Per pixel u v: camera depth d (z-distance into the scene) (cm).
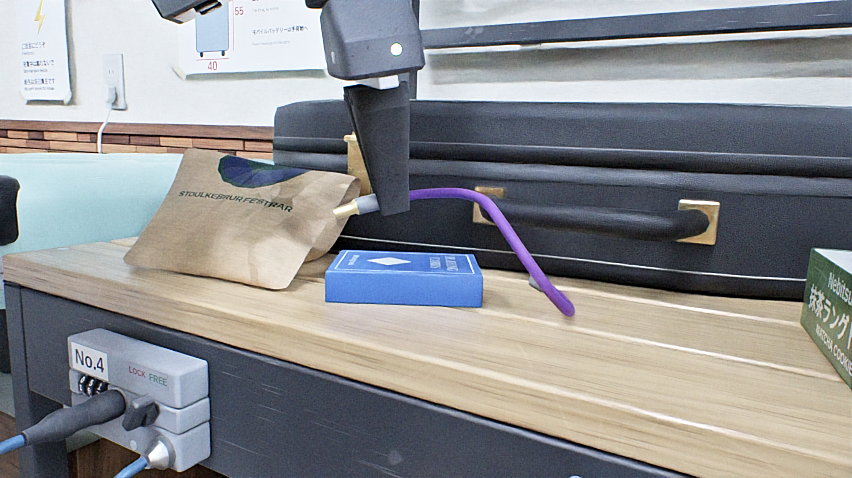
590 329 30.1
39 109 144.5
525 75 82.5
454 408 25.2
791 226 36.1
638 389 22.6
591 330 30.0
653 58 74.0
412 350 26.0
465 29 80.3
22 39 141.4
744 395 22.5
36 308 40.7
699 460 20.1
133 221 64.8
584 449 22.2
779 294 37.0
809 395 22.7
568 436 22.4
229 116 112.4
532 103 41.2
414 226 44.0
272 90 106.1
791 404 21.8
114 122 128.2
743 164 35.7
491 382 23.7
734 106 36.2
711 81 71.1
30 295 40.9
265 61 104.0
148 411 31.0
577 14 77.9
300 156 48.6
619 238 39.0
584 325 30.6
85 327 38.0
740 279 36.9
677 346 28.0
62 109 139.6
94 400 31.6
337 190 39.8
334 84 99.1
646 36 70.2
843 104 65.0
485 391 23.9
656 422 20.7
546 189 40.6
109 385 33.6
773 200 35.9
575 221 35.5
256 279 35.5
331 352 27.8
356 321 29.8
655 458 20.8
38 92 140.8
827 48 65.1
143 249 39.5
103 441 54.8
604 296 37.6
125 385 32.7
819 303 28.8
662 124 37.0
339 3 27.6
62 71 135.0
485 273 42.1
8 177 54.9
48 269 39.4
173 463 31.3
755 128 35.3
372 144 31.2
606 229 34.7
